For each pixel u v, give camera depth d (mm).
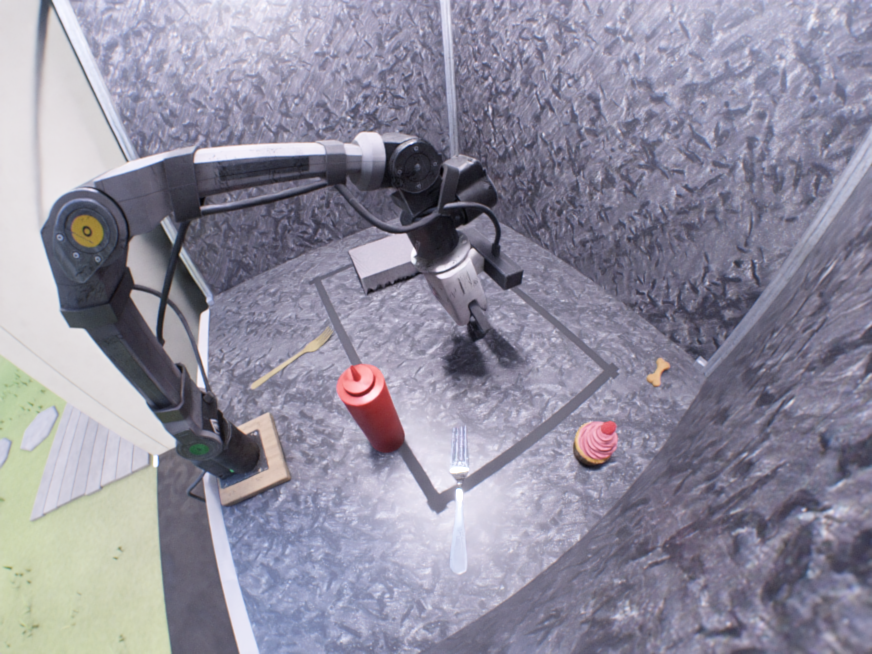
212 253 670
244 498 351
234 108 499
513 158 694
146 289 256
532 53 470
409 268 679
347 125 673
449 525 332
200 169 162
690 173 343
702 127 290
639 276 525
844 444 52
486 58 575
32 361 556
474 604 254
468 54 611
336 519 342
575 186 574
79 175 456
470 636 195
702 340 432
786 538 51
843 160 150
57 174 414
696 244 385
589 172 524
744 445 129
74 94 351
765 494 78
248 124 540
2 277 408
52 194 427
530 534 311
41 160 371
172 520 899
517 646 128
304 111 593
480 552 302
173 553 793
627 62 332
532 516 328
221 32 380
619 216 510
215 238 653
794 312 179
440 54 653
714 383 339
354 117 668
